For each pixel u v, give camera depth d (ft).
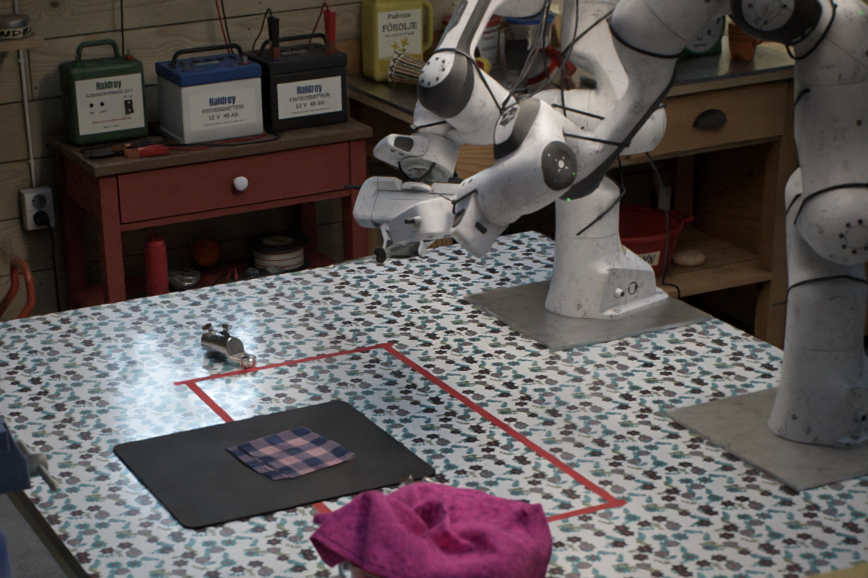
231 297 11.460
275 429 9.456
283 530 8.397
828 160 8.454
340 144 15.011
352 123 15.187
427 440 9.288
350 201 15.257
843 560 7.933
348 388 9.980
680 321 10.673
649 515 8.404
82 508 8.692
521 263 11.873
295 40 15.070
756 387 9.779
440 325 10.850
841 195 8.401
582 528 8.306
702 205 17.985
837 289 8.768
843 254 8.428
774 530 8.219
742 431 9.173
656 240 16.303
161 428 9.558
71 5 14.957
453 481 8.822
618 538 8.201
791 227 8.892
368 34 15.706
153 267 14.992
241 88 14.735
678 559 7.994
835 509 8.393
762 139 16.110
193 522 8.477
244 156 14.702
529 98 8.959
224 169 14.671
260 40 15.728
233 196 14.786
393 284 11.578
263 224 16.353
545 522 7.496
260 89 14.807
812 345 8.862
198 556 8.186
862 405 8.978
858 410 8.973
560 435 9.285
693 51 16.072
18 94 15.038
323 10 14.961
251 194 14.844
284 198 15.014
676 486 8.680
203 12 15.433
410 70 15.384
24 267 14.706
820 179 8.474
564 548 8.129
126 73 14.706
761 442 9.040
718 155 17.593
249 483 8.853
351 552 7.281
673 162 17.716
